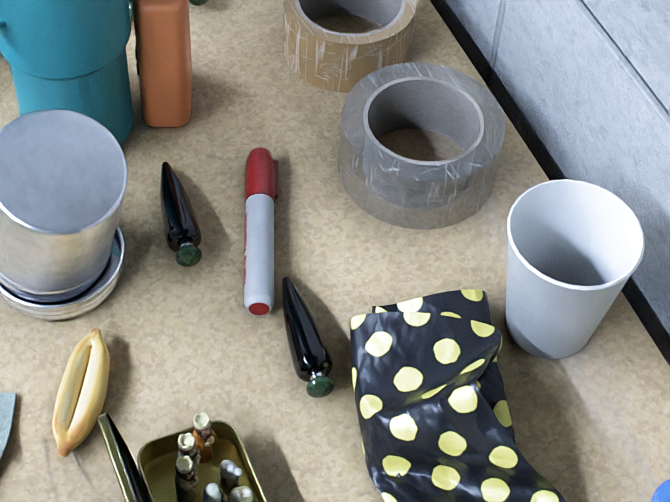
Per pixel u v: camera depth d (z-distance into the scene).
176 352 0.756
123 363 0.749
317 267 0.802
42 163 0.697
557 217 0.754
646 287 0.819
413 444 0.686
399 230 0.824
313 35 0.869
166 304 0.778
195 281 0.790
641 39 0.742
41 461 0.704
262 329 0.770
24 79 0.790
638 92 0.762
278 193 0.831
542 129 0.904
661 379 0.759
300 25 0.875
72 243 0.696
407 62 0.922
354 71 0.886
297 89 0.903
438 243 0.819
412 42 0.940
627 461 0.722
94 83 0.793
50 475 0.699
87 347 0.737
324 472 0.709
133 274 0.791
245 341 0.763
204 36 0.935
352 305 0.784
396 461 0.698
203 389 0.740
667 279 0.790
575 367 0.762
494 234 0.826
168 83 0.835
